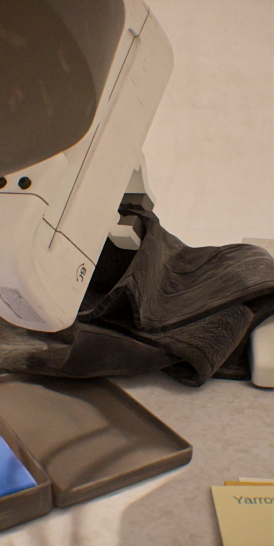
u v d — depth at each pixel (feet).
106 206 1.133
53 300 1.009
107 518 0.828
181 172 1.946
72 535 0.793
